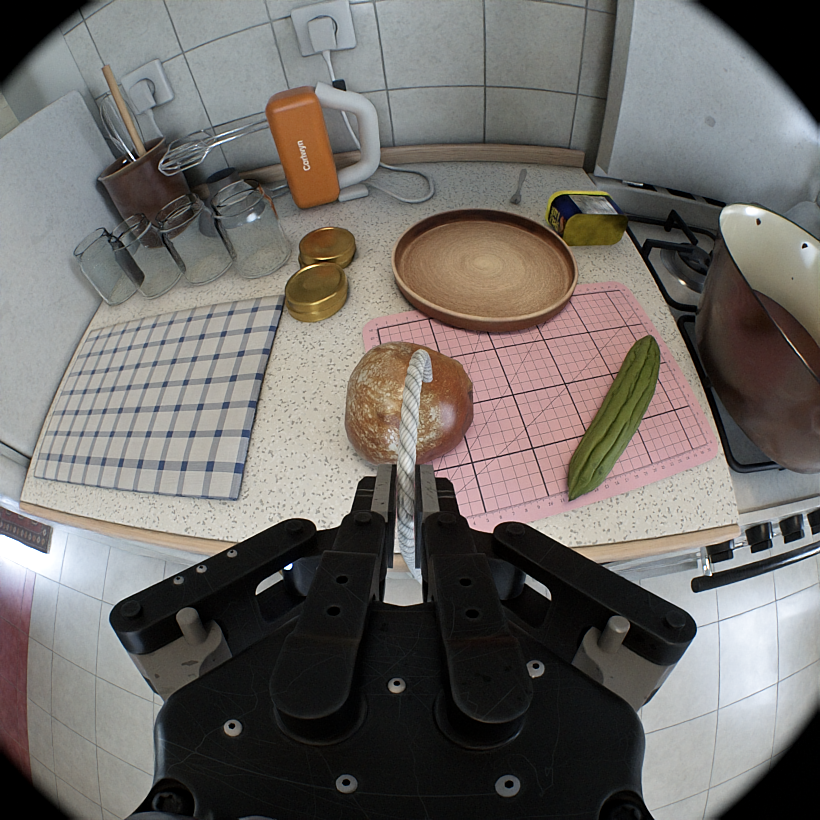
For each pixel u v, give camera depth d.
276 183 0.551
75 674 0.935
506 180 0.478
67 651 0.982
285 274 0.417
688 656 0.802
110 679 0.937
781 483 0.271
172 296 0.435
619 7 0.221
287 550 0.087
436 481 0.135
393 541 0.116
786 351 0.174
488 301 0.346
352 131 0.466
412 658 0.058
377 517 0.103
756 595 0.826
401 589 1.058
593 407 0.290
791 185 0.339
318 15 0.306
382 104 0.449
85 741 0.789
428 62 0.382
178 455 0.311
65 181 0.344
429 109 0.454
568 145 0.478
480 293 0.353
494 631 0.057
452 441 0.263
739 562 0.900
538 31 0.313
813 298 0.266
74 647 0.993
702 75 0.261
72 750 0.756
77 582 1.131
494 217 0.412
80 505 0.303
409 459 0.134
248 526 0.279
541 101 0.417
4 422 0.304
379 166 0.533
